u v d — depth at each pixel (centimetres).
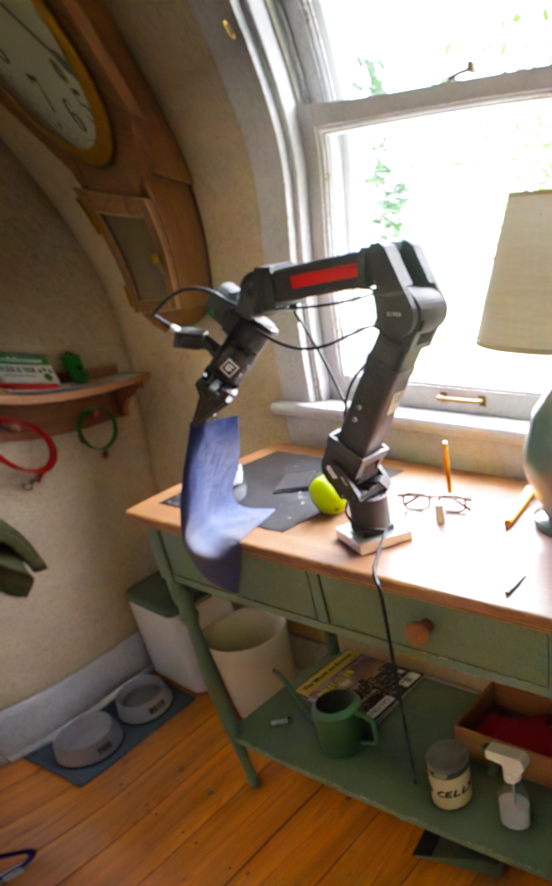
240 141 112.2
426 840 137.5
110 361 156.5
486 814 121.8
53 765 151.3
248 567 102.5
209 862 128.6
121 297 150.4
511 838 116.7
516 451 118.9
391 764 133.7
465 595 80.1
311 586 97.1
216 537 96.9
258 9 101.8
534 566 87.1
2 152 139.7
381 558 89.6
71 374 144.6
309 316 127.0
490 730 135.3
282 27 105.9
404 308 70.1
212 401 87.5
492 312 77.6
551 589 81.3
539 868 110.9
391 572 85.8
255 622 177.4
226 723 137.9
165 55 111.7
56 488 150.8
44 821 136.4
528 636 82.0
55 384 137.6
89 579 165.6
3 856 123.3
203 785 149.8
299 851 134.0
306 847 135.1
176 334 79.4
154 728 166.3
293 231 117.0
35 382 138.9
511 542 94.2
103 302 151.7
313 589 97.3
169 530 103.6
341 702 140.2
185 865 126.8
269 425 147.6
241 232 123.1
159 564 115.9
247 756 145.6
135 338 155.8
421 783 128.9
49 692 158.2
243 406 148.5
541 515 98.1
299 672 190.6
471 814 121.8
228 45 103.2
